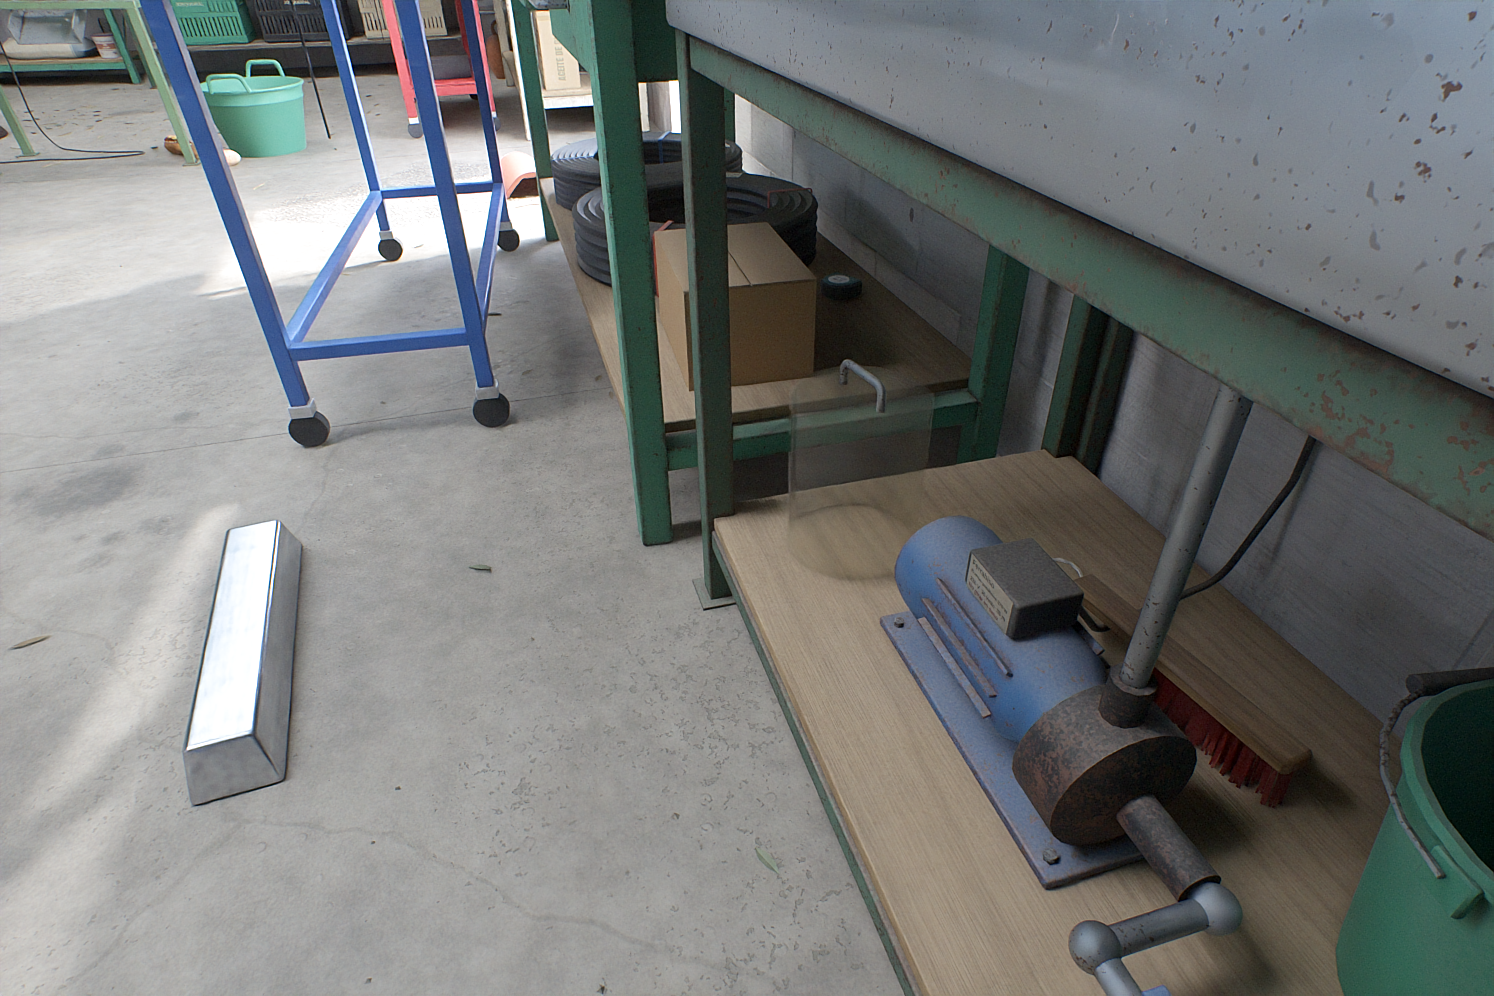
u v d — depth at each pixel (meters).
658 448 1.260
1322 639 0.957
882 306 1.670
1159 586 0.597
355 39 5.477
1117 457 1.247
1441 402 0.202
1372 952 0.594
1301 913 0.695
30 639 1.192
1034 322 1.388
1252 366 0.252
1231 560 0.995
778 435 1.313
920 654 0.927
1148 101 0.253
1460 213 0.177
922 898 0.709
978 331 1.349
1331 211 0.204
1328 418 0.231
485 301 1.684
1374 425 0.219
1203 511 0.553
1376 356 0.215
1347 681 0.936
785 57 0.538
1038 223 0.340
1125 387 1.203
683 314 1.314
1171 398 1.120
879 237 1.899
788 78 0.588
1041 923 0.690
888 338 1.544
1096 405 1.216
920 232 1.713
